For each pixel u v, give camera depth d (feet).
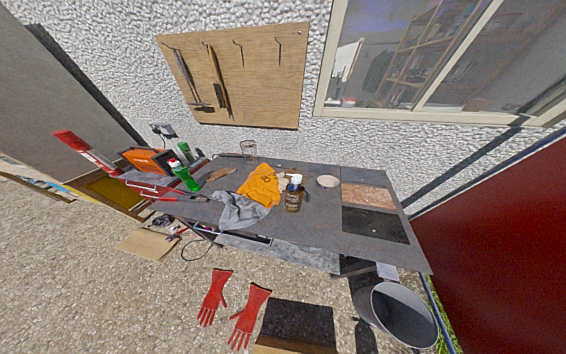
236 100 2.526
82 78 3.027
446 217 2.618
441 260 2.516
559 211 1.491
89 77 2.964
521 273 1.631
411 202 3.536
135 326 2.814
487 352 1.732
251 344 2.601
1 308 3.070
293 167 2.725
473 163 2.441
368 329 2.722
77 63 2.779
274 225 1.746
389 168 2.925
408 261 1.395
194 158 3.738
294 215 1.859
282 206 1.985
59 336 2.726
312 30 1.692
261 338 2.420
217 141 3.516
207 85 2.444
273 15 1.672
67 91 2.766
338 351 2.518
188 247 4.058
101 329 2.790
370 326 2.753
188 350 2.559
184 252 3.948
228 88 2.398
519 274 1.643
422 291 3.165
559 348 1.314
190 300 3.117
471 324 1.933
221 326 2.791
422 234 3.021
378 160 2.844
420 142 2.383
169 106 3.041
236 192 2.219
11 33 2.180
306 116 2.506
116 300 3.142
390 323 2.714
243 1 1.645
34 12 2.265
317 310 2.950
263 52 1.917
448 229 2.531
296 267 3.596
